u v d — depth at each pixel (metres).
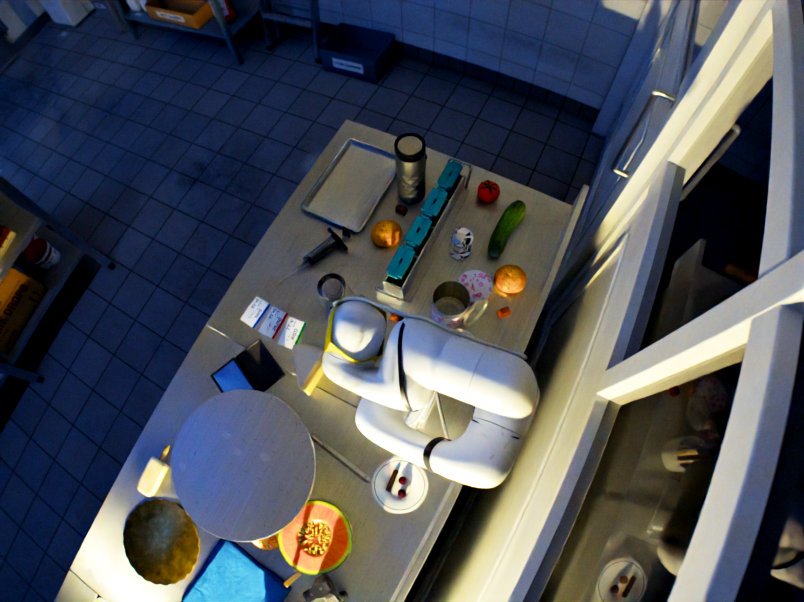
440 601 1.148
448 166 1.080
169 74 2.665
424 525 0.896
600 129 2.301
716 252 2.061
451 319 0.971
